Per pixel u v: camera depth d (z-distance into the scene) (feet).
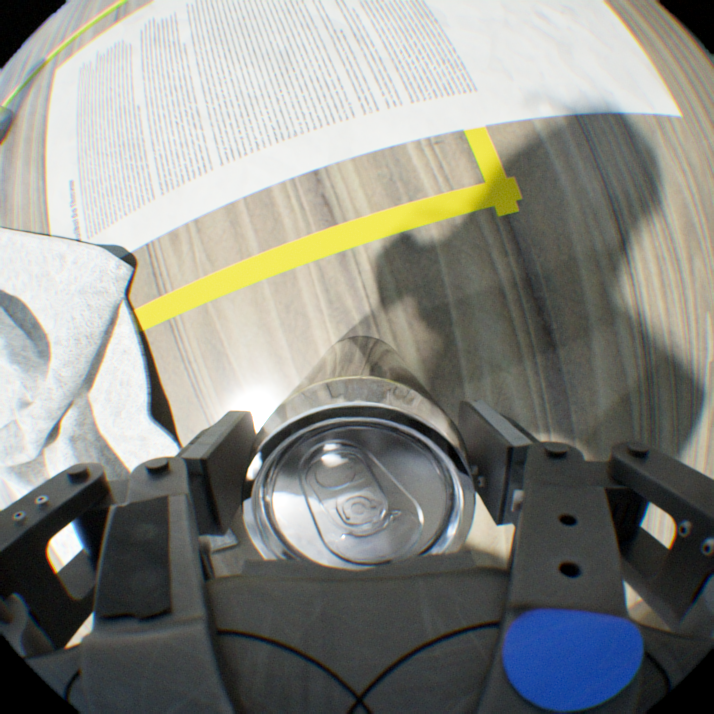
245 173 0.751
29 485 0.751
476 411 0.302
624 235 0.767
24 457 0.665
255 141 0.740
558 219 0.765
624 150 0.733
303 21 0.689
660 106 0.699
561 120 0.728
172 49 0.691
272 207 0.765
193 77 0.709
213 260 0.780
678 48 0.630
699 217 0.751
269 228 0.771
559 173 0.749
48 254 0.751
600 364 0.812
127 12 0.647
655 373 0.816
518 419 0.829
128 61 0.688
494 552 0.881
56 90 0.684
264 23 0.687
